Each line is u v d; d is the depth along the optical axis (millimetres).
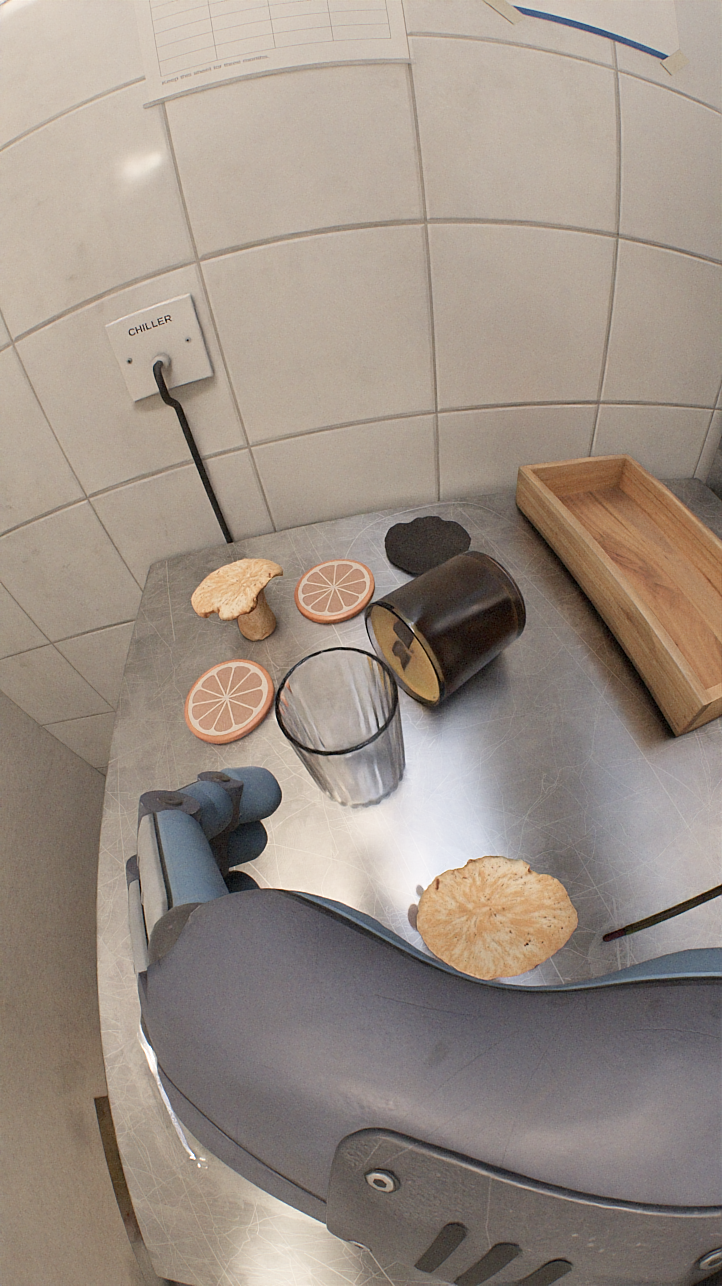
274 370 367
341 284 312
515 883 206
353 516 494
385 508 520
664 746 296
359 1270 92
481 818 284
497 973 182
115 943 242
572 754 303
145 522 466
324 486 482
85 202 187
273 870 274
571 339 374
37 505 405
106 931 247
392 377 394
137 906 68
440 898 199
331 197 245
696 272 297
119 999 217
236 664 373
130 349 306
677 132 163
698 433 474
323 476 472
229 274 284
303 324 337
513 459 490
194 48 95
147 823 70
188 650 398
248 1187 136
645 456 501
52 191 165
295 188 233
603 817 273
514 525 460
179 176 199
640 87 130
